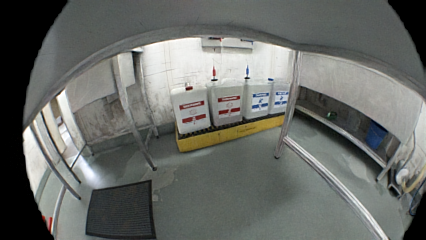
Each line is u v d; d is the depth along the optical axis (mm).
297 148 642
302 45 417
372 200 309
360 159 699
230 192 647
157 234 379
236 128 1052
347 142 961
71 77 123
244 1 139
